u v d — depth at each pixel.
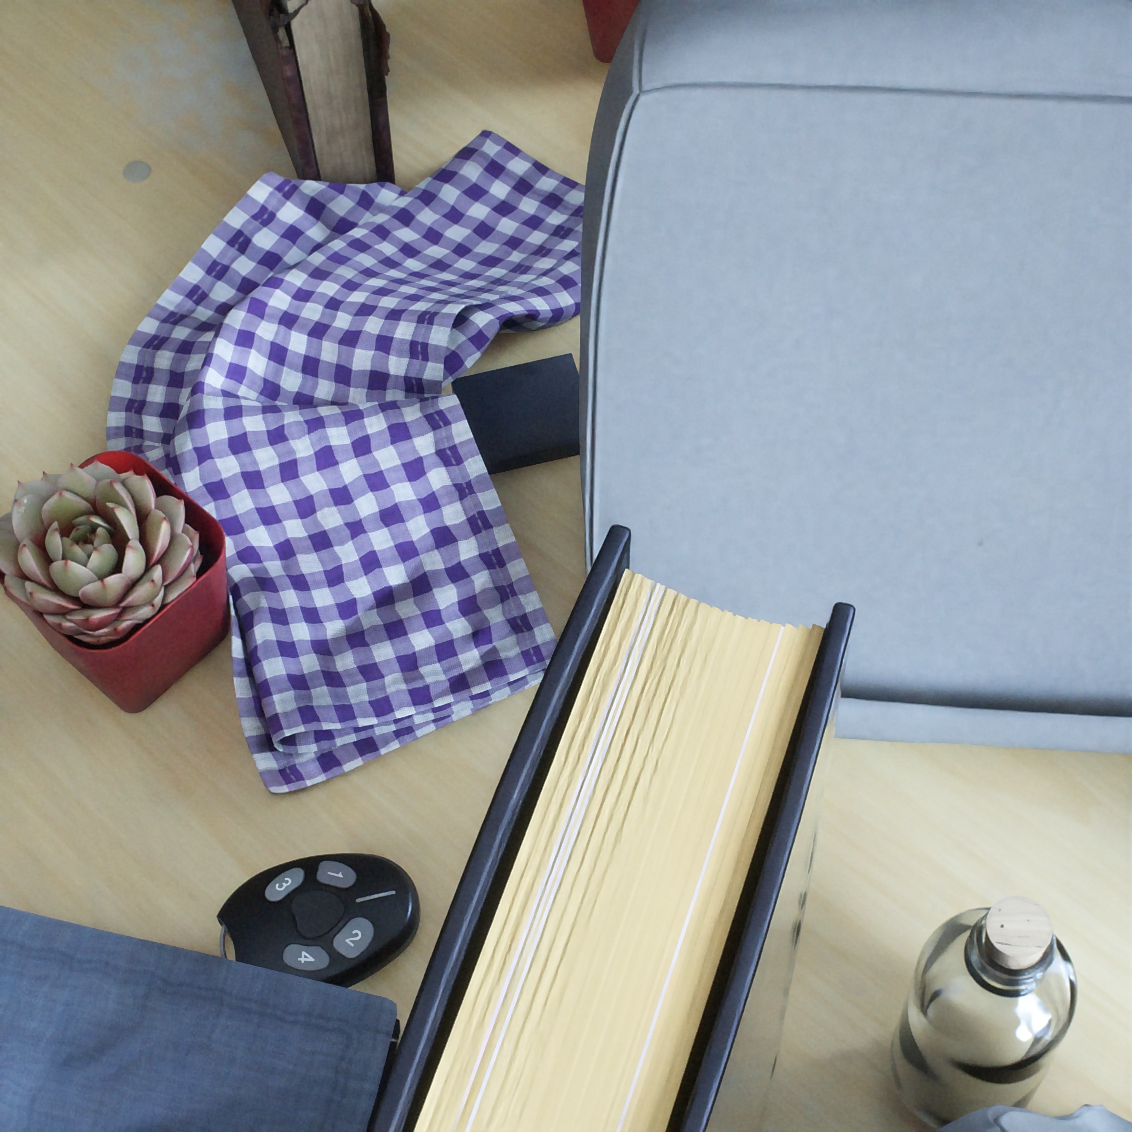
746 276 0.566
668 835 0.376
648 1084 0.355
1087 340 0.569
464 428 0.669
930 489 0.598
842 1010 0.614
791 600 0.623
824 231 0.557
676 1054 0.358
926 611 0.621
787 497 0.603
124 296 0.748
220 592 0.642
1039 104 0.533
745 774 0.382
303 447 0.670
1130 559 0.606
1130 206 0.547
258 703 0.653
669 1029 0.360
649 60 0.541
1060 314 0.565
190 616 0.636
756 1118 0.561
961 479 0.596
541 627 0.665
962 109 0.535
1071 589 0.613
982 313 0.567
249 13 0.748
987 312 0.567
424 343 0.683
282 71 0.695
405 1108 0.354
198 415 0.678
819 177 0.549
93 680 0.651
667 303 0.573
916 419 0.586
